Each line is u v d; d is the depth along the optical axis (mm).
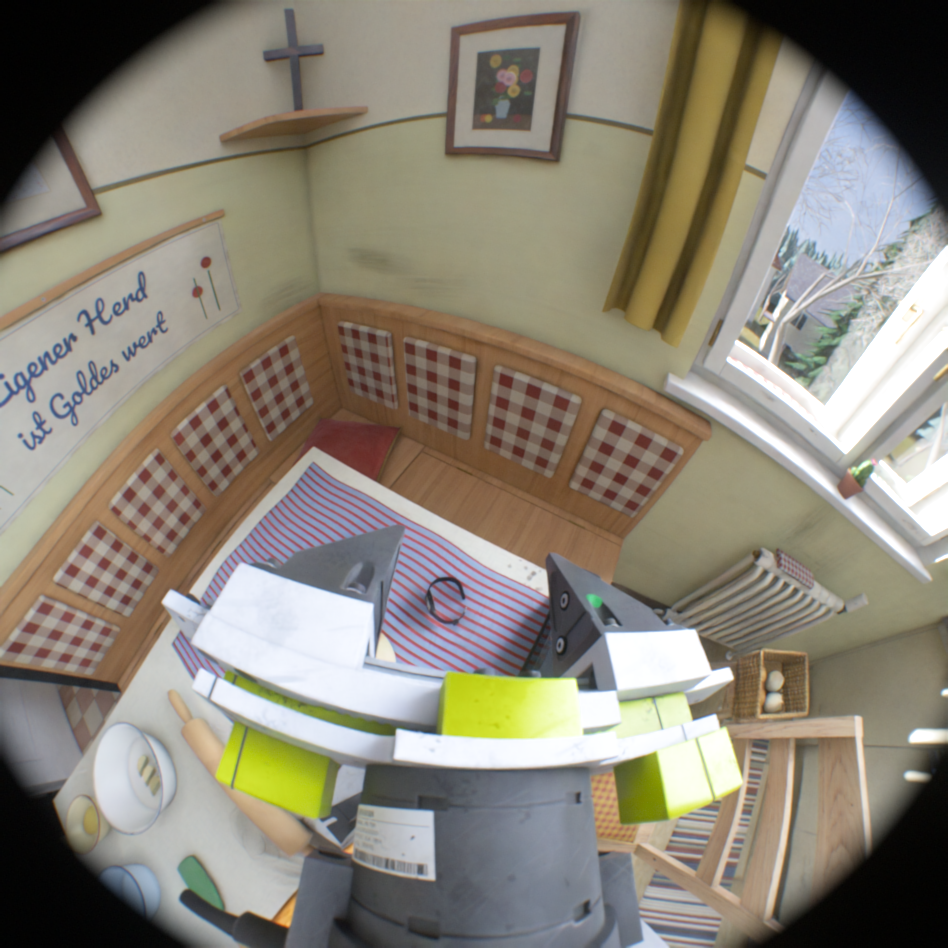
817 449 473
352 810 253
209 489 764
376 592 86
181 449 606
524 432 837
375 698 55
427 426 1055
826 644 703
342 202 584
